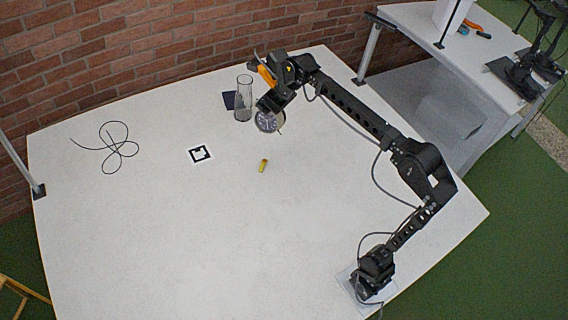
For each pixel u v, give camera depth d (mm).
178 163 1268
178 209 1147
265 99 990
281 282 1031
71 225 1040
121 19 1323
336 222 1191
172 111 1436
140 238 1058
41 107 1361
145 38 1473
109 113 1387
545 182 2470
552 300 1764
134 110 1415
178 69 1728
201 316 930
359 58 2603
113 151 1263
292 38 2038
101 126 1330
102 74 1468
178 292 966
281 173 1298
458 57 1814
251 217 1165
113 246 1024
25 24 1050
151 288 959
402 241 800
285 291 1013
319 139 1433
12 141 1364
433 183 1358
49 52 1206
